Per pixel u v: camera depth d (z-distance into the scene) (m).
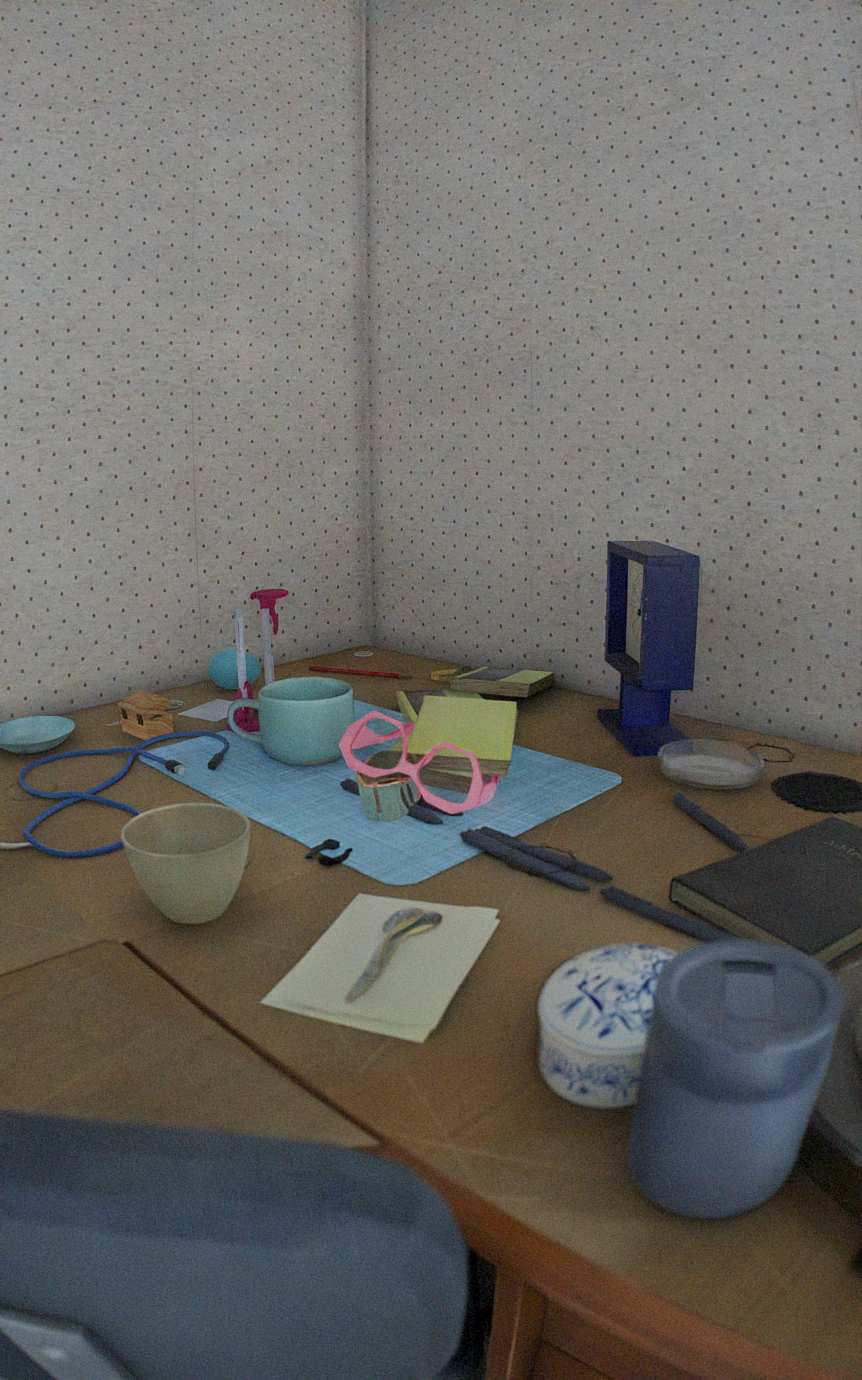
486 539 1.378
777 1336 0.274
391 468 1.496
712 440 1.070
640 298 1.094
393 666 1.441
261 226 1.283
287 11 1.198
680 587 0.963
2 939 0.617
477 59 1.168
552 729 1.116
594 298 1.145
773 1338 0.274
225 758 1.021
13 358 1.059
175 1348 0.284
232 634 1.404
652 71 0.973
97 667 1.245
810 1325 0.276
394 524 1.517
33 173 1.001
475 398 1.336
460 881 0.729
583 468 1.223
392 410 1.468
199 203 1.197
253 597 1.234
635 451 1.157
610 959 0.501
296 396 1.403
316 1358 0.303
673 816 0.842
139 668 1.295
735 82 0.896
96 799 0.884
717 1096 0.331
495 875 0.738
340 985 0.573
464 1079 0.482
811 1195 0.358
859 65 0.768
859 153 0.815
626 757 1.010
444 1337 0.317
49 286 1.068
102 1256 0.237
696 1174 0.344
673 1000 0.358
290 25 1.211
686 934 0.629
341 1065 0.496
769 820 0.820
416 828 0.830
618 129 1.040
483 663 1.432
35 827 0.826
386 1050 0.511
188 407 1.269
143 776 0.969
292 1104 0.460
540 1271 0.351
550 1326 0.462
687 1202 0.349
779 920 0.595
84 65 0.995
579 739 1.076
